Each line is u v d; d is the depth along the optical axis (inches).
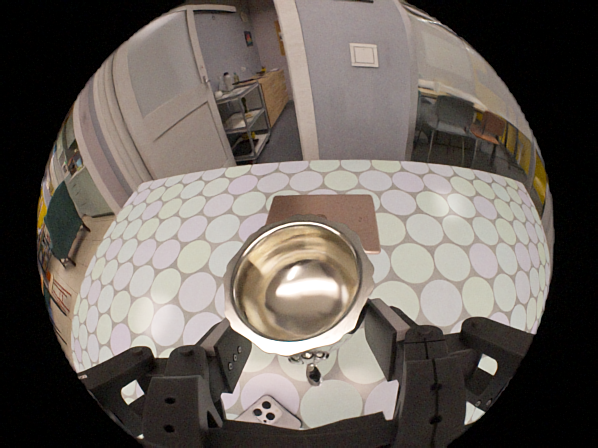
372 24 13.88
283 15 14.32
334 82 21.61
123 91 25.35
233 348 2.96
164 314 14.37
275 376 10.92
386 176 21.02
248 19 84.51
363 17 13.24
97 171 30.63
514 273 11.08
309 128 26.72
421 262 14.18
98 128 25.93
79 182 66.76
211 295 15.08
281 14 14.18
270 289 4.78
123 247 20.43
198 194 23.98
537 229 12.30
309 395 9.93
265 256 4.65
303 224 3.98
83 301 15.80
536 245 11.28
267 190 22.10
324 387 10.13
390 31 14.01
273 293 4.76
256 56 110.34
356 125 25.76
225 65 77.12
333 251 4.62
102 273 18.28
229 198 22.30
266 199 21.17
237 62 87.61
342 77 20.91
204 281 15.97
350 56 18.46
